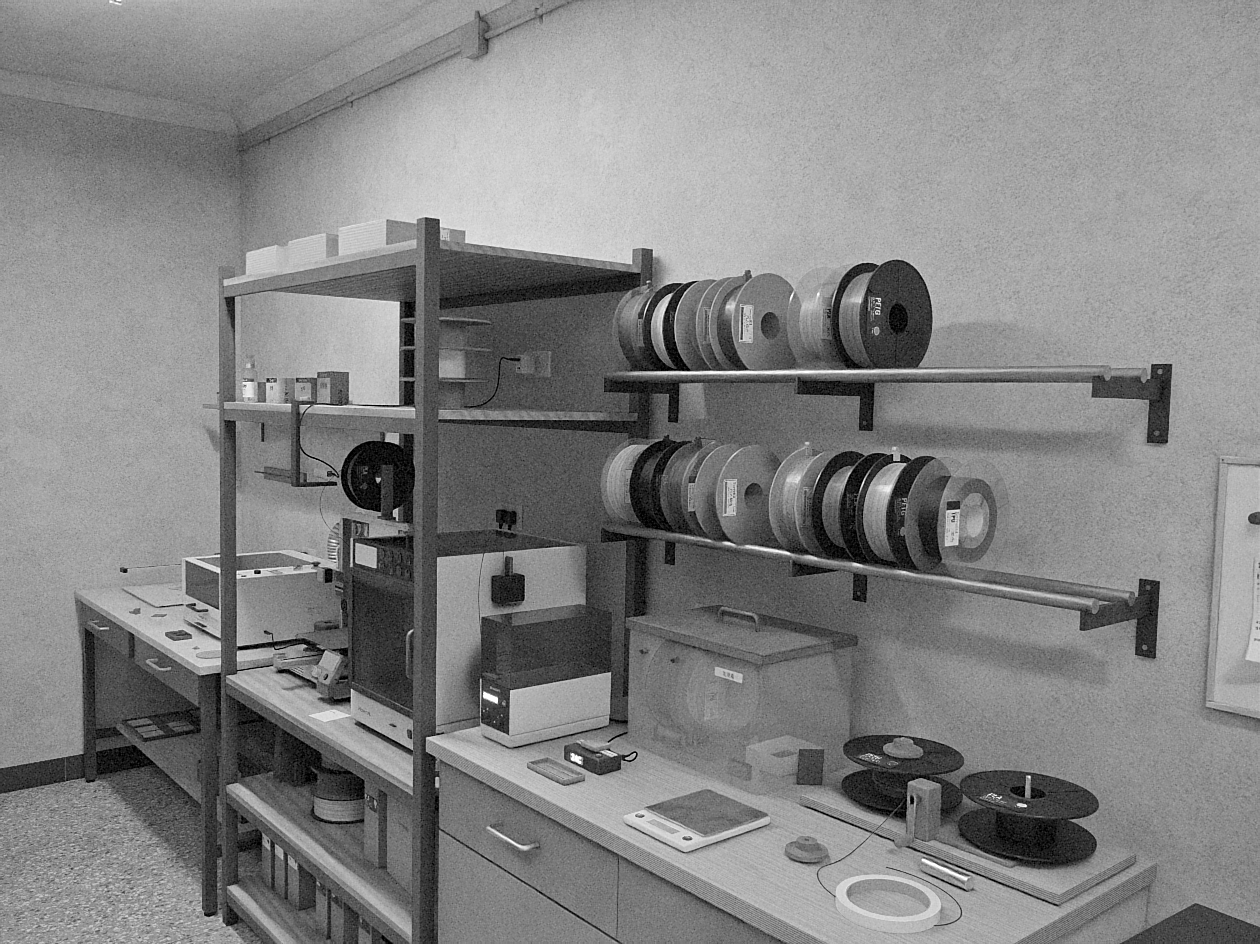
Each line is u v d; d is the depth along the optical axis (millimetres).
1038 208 1775
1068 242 1738
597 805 1827
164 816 3923
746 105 2275
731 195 2316
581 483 2758
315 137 3935
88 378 4204
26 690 4140
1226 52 1547
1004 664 1848
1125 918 1610
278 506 4307
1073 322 1735
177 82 4019
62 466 4166
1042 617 1791
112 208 4217
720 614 2118
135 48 3631
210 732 3142
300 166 4045
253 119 4339
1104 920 1566
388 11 3231
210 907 3177
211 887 3175
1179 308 1607
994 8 1826
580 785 1920
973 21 1857
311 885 2996
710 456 2110
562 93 2771
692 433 2433
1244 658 1543
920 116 1945
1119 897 1570
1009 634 1839
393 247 2222
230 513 3048
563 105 2770
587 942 1809
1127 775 1689
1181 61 1595
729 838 1700
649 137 2516
